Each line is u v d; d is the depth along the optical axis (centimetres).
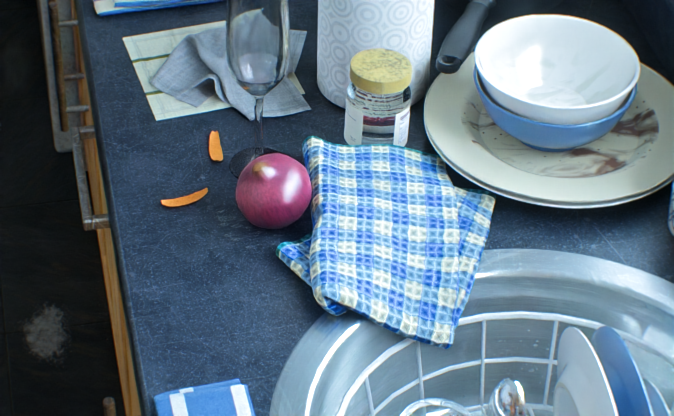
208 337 147.4
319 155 162.8
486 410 162.9
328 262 150.0
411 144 169.3
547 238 158.5
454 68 168.8
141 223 159.1
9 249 294.5
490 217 160.0
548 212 161.4
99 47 181.7
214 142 168.7
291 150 168.2
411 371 157.9
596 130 160.9
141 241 157.1
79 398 267.0
